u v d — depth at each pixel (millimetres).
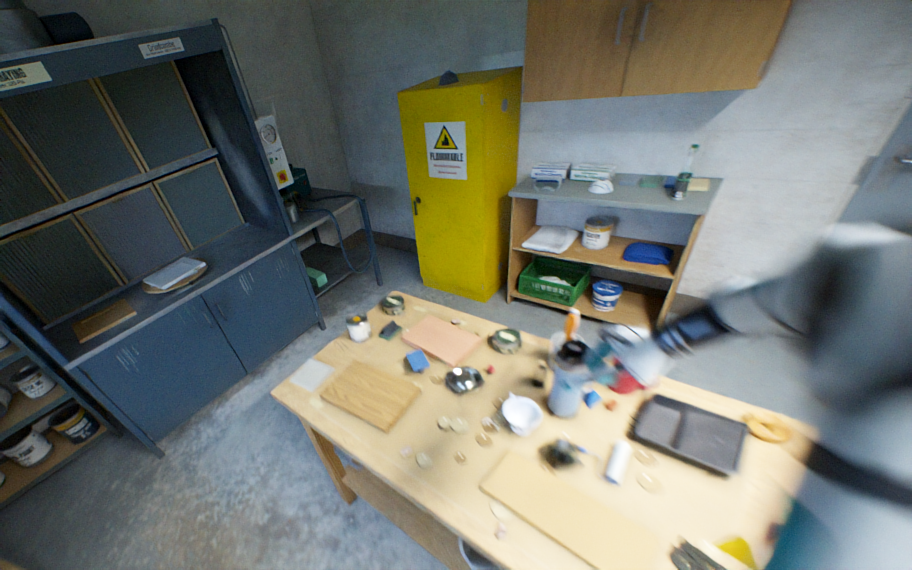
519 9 2106
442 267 3025
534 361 1261
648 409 1043
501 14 2174
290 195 2671
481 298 2973
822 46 1527
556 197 2169
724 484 867
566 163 2344
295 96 3116
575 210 2545
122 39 1602
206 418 2581
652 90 1720
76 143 2024
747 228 2013
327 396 1287
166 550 1913
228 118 2232
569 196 2128
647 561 769
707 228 2127
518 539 860
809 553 197
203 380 2428
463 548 1333
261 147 2197
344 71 3111
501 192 2570
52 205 2034
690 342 541
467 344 1350
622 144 2158
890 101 1498
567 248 2455
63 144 1988
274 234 2635
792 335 229
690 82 1625
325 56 3148
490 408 1149
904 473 171
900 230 184
